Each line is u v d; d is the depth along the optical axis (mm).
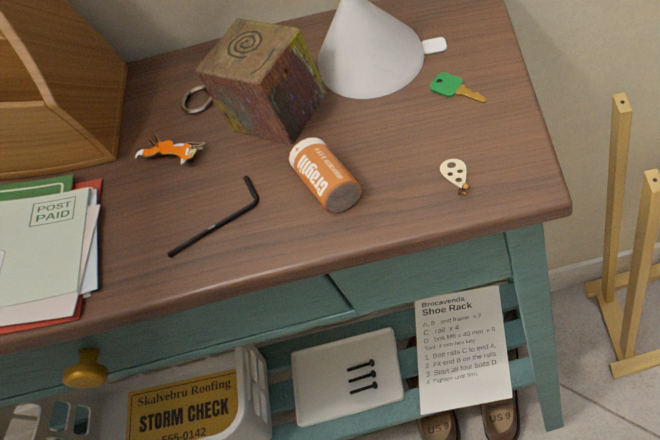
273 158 525
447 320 1083
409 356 1049
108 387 963
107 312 448
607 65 836
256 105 492
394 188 517
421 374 1034
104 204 494
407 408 1007
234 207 500
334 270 496
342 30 531
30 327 436
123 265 468
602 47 806
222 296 476
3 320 433
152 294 458
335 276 537
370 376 1025
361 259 495
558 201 520
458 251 564
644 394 1245
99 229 482
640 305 1035
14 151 480
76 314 443
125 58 590
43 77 454
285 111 509
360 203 508
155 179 509
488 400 1019
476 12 625
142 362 549
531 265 620
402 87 571
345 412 984
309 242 488
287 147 532
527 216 516
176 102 552
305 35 599
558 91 849
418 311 1088
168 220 490
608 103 901
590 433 1202
